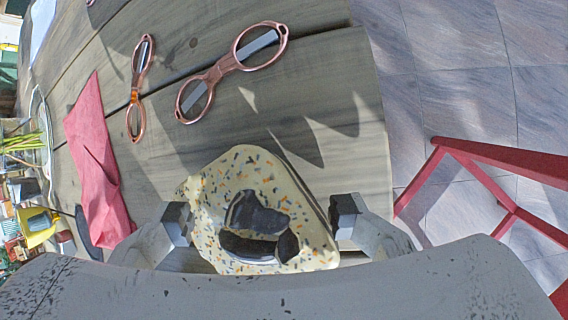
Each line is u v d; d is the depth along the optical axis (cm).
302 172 13.2
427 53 69.7
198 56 14.9
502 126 61.6
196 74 15.1
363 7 75.4
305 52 12.2
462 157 59.2
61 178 30.6
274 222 9.1
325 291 5.3
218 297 5.1
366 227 8.8
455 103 68.4
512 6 51.2
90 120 21.6
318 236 9.1
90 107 21.4
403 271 5.5
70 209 30.5
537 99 53.5
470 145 42.4
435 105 71.6
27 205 223.9
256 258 8.9
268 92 13.3
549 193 54.4
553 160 16.8
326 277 5.7
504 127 61.3
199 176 10.8
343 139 12.1
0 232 416.2
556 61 47.1
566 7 40.3
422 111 73.9
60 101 27.3
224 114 14.6
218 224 11.0
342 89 11.8
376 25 75.0
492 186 55.6
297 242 9.2
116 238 21.9
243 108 14.1
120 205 21.0
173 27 15.5
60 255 5.5
